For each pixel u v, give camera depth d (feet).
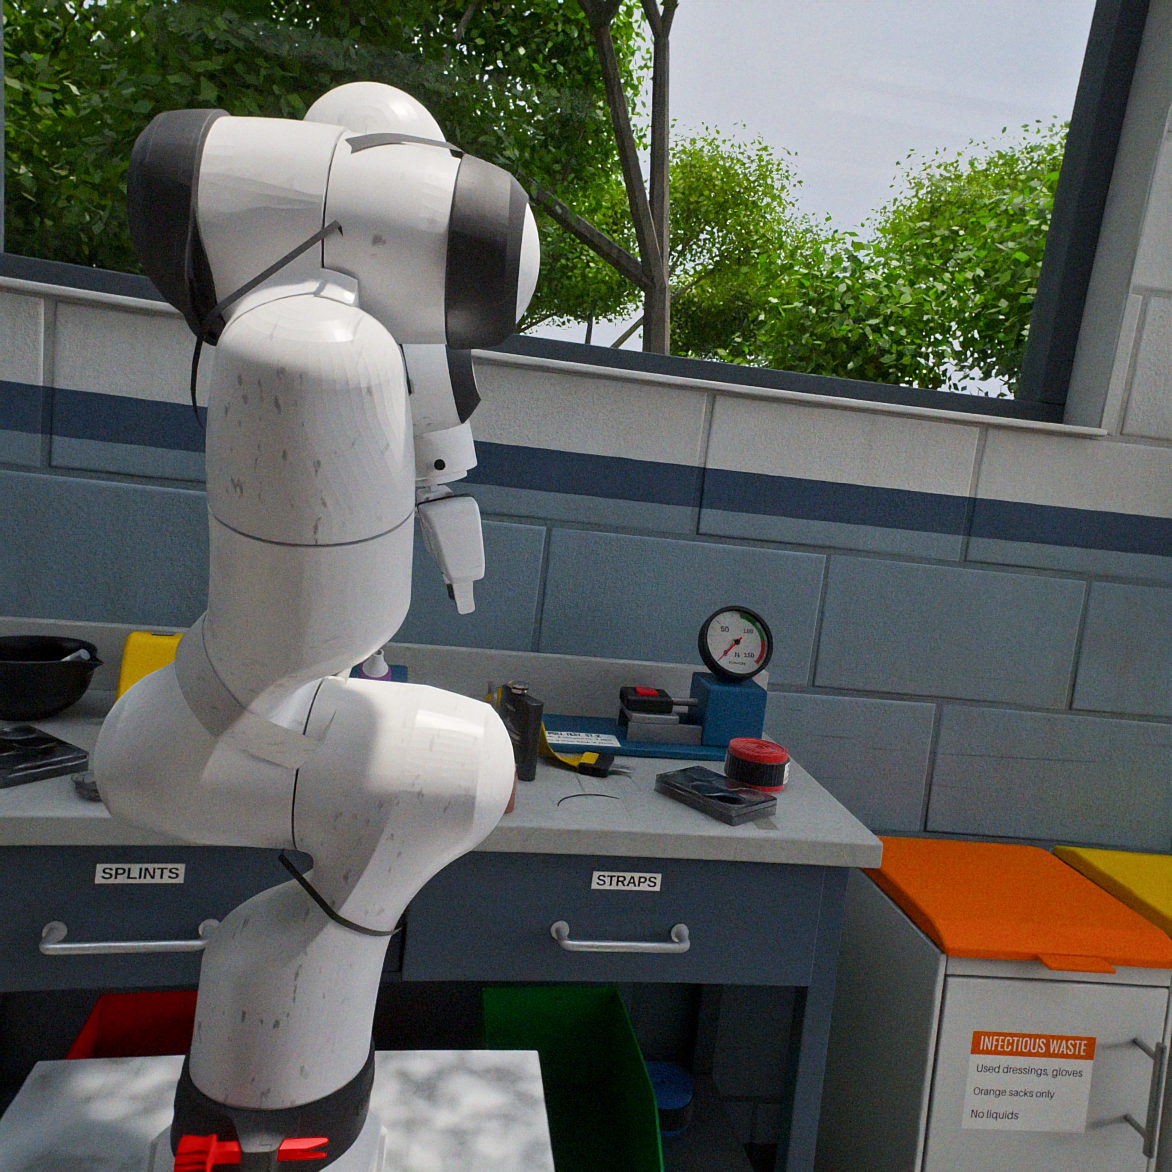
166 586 4.800
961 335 25.649
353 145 1.839
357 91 2.117
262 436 1.698
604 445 5.096
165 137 1.799
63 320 4.583
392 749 2.095
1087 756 5.837
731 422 5.199
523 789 4.077
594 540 5.149
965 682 5.642
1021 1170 4.634
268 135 1.819
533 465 5.043
